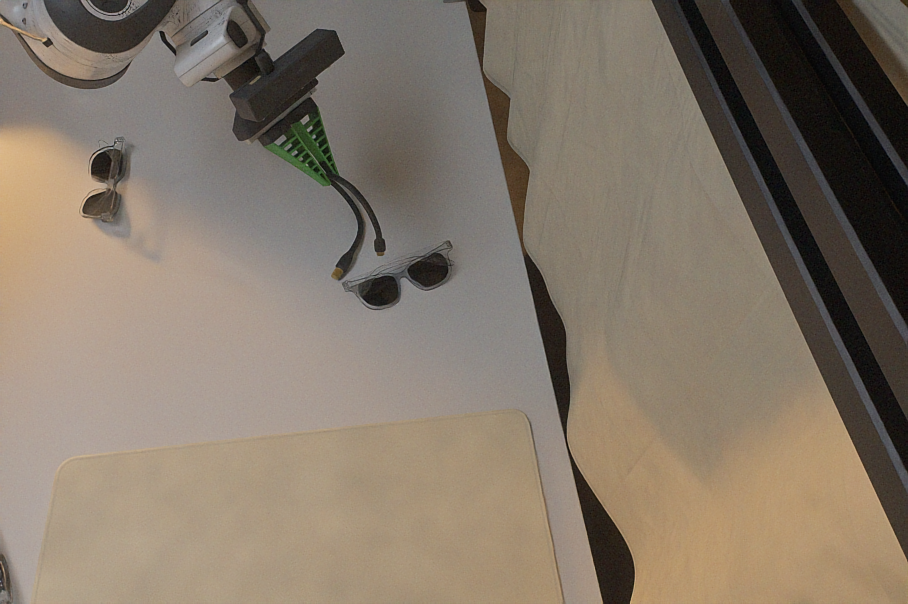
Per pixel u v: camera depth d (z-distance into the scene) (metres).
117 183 0.938
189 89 1.035
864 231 0.190
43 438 0.749
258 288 0.851
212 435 0.752
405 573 0.675
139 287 0.851
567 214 0.721
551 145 0.715
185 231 0.896
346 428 0.753
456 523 0.701
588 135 0.620
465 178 0.947
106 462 0.732
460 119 1.006
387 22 1.120
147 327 0.822
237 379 0.787
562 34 0.625
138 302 0.840
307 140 0.766
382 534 0.695
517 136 0.948
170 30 0.675
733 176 0.249
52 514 0.704
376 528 0.698
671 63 0.430
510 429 0.754
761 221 0.234
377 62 1.070
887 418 0.188
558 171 0.720
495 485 0.721
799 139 0.209
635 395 0.547
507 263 0.873
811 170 0.204
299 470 0.728
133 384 0.783
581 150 0.645
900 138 0.208
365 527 0.698
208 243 0.887
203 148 0.973
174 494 0.715
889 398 0.191
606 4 0.535
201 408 0.768
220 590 0.667
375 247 0.819
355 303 0.841
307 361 0.799
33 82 1.040
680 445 0.507
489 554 0.685
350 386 0.783
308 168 0.761
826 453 0.320
